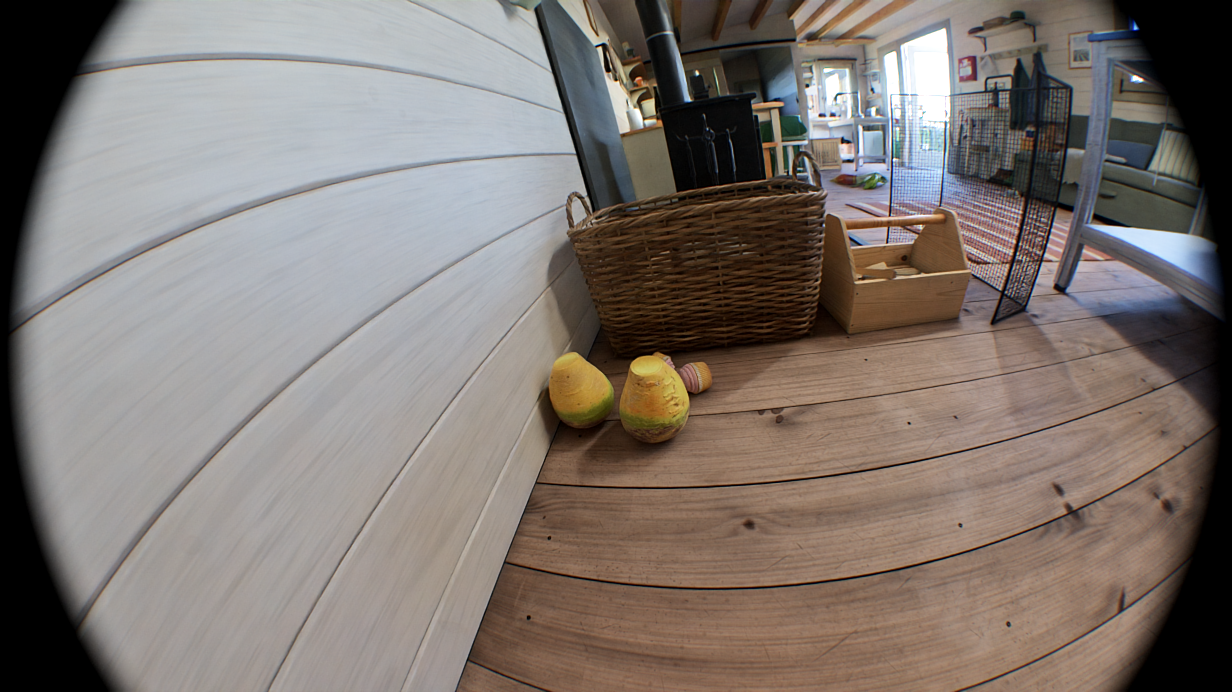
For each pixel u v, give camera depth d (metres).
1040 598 0.108
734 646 0.235
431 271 0.332
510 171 0.509
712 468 0.442
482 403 0.405
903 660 0.154
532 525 0.429
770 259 0.542
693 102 0.863
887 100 3.347
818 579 0.263
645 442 0.522
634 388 0.455
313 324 0.191
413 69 0.268
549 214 0.664
